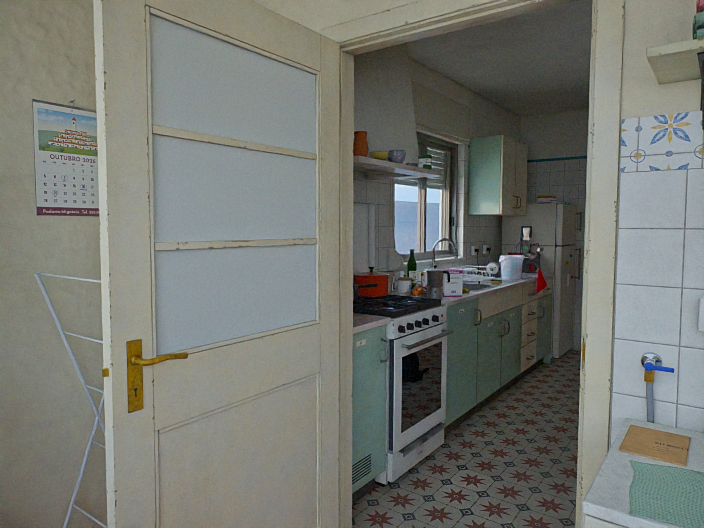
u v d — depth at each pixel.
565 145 5.497
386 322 2.488
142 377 1.278
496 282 3.967
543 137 5.630
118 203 1.213
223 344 1.489
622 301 1.371
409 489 2.610
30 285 1.765
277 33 1.612
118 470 1.241
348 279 2.046
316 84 1.785
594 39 1.391
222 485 1.514
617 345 1.383
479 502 2.490
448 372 3.132
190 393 1.401
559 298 5.014
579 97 4.919
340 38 1.888
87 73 1.892
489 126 5.063
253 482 1.616
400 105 3.052
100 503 1.998
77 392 1.909
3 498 1.725
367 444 2.434
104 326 1.225
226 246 1.486
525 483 2.675
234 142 1.495
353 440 2.338
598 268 1.402
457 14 1.623
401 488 2.619
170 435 1.363
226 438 1.519
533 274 4.720
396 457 2.601
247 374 1.568
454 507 2.445
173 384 1.356
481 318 3.409
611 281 1.384
